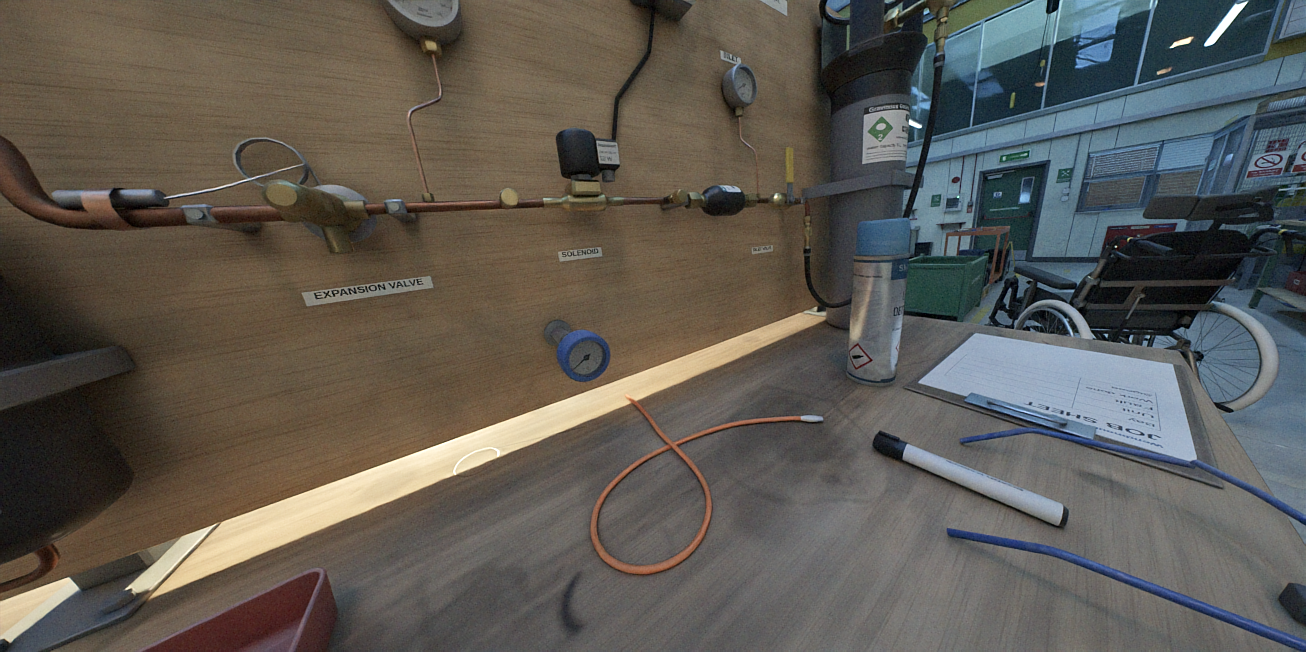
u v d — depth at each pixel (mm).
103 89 177
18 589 184
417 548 235
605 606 186
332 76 236
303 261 245
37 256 173
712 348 625
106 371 184
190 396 219
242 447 239
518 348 362
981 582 175
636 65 388
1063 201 5487
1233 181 3001
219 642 161
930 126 480
